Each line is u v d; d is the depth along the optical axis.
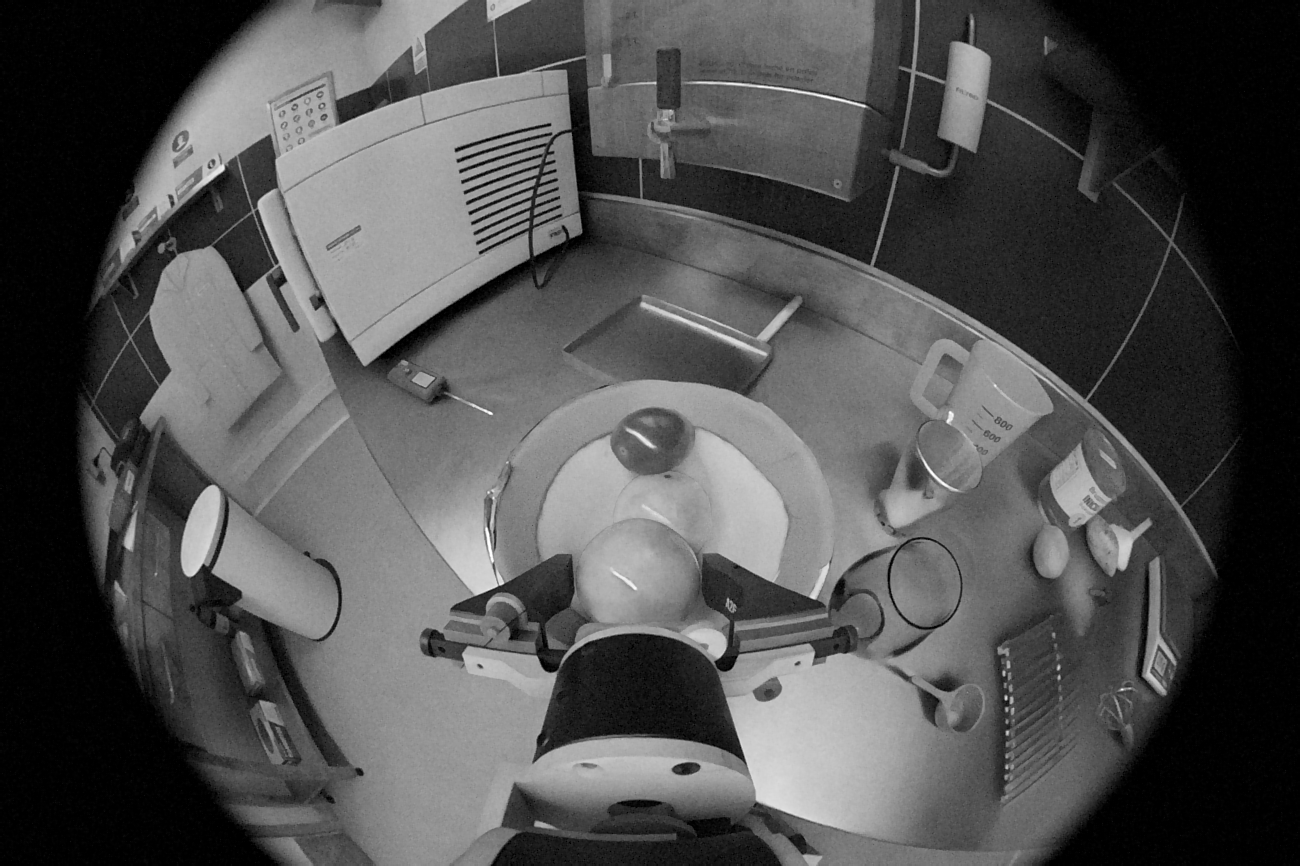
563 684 0.085
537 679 0.102
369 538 1.195
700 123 0.269
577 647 0.103
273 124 0.474
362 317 0.425
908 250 0.419
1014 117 0.171
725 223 0.557
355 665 0.843
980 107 0.171
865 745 0.191
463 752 0.727
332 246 0.325
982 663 0.213
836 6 0.122
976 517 0.318
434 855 0.396
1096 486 0.211
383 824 0.420
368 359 0.466
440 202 0.437
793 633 0.124
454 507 0.343
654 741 0.057
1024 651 0.192
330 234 0.313
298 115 0.560
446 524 0.330
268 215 0.261
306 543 1.131
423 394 0.428
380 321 0.457
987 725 0.166
